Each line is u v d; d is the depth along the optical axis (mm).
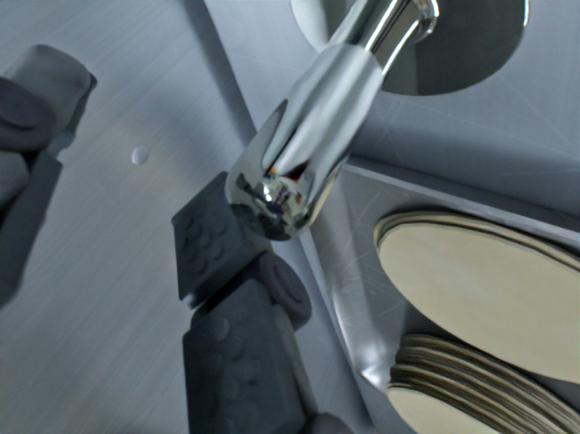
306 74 82
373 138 152
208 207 87
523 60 103
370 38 87
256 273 71
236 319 63
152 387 175
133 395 167
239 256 74
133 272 159
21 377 129
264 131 73
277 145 69
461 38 99
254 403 53
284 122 72
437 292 174
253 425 52
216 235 80
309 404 55
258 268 71
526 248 129
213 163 188
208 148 184
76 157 134
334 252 203
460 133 128
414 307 208
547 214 120
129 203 153
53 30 123
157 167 162
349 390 378
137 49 148
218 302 73
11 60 115
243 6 147
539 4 93
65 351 140
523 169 123
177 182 172
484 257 143
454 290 166
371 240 191
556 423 176
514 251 132
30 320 129
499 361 192
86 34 132
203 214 87
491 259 141
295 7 122
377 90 83
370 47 85
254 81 172
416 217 155
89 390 149
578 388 171
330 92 76
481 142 126
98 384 152
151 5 150
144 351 169
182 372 189
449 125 129
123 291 156
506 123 117
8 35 114
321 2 116
